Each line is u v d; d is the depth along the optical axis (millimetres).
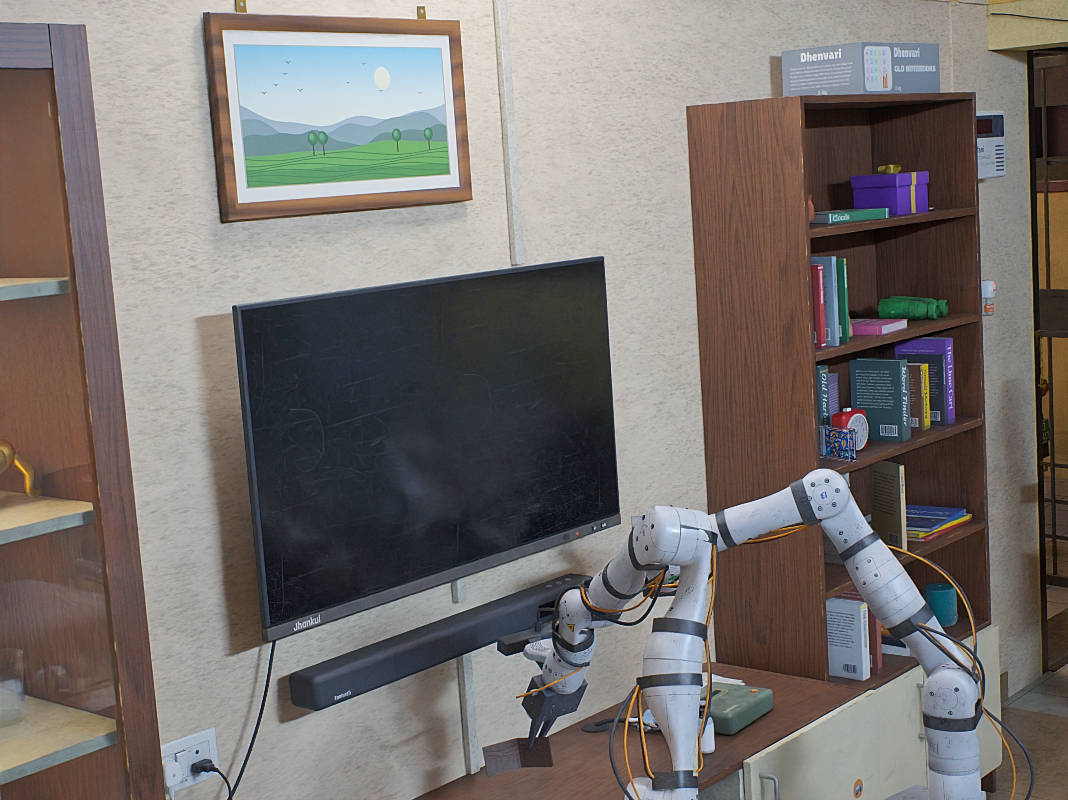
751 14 3938
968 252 4247
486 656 3311
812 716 3472
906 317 4188
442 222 3165
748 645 3862
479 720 3303
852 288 4335
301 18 2847
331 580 2850
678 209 3746
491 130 3259
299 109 2862
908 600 2986
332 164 2925
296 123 2858
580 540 3525
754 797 3253
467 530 3108
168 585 2710
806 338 3635
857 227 3765
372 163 2999
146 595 2677
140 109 2630
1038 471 5290
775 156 3616
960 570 4399
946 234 4279
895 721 3956
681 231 3758
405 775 3149
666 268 3720
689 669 2541
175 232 2692
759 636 3838
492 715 3332
